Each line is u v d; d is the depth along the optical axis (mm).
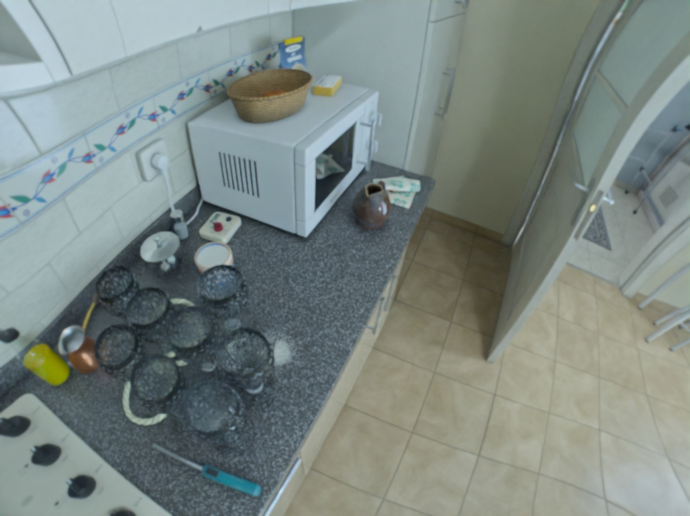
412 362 1692
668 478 1261
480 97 1760
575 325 1866
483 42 1535
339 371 685
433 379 1631
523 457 1336
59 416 544
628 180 3086
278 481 527
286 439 583
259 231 947
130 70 617
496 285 2064
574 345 1766
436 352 1735
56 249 609
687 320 1914
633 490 1218
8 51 263
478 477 1286
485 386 1604
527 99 1631
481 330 1835
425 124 1331
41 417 533
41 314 610
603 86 1092
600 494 1201
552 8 1275
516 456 1342
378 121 1037
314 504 1207
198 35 745
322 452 1370
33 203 527
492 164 1999
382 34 985
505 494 1221
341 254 904
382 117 1198
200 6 377
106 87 582
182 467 522
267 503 508
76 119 550
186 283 811
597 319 1901
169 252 783
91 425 544
